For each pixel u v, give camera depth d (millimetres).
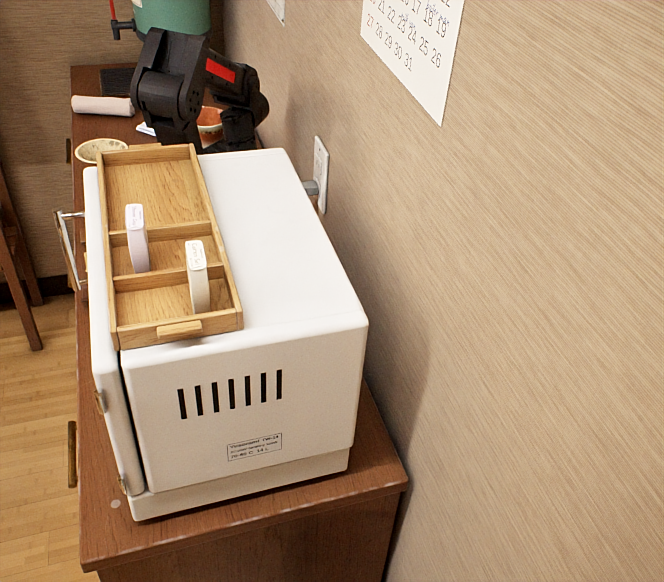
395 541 1058
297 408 772
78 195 1383
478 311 661
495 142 582
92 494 865
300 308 720
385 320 939
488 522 715
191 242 676
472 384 700
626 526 489
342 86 967
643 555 476
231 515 855
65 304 2339
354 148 957
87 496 863
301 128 1238
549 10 484
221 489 836
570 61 470
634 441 466
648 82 404
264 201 875
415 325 831
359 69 887
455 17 615
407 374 886
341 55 951
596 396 499
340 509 931
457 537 806
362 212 966
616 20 421
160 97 899
